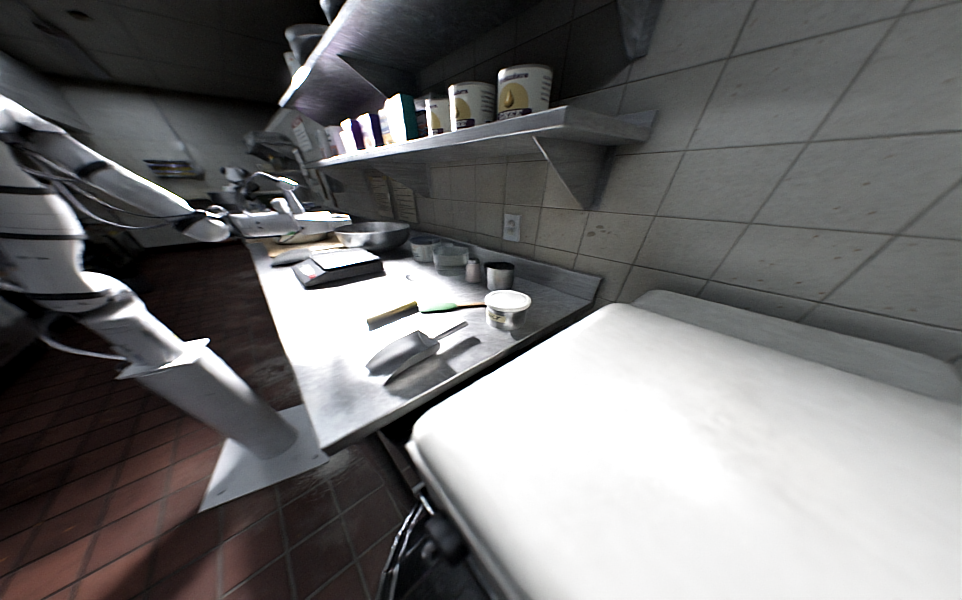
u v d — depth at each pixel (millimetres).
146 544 805
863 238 373
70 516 874
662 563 150
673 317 446
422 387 440
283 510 884
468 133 467
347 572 742
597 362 315
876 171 342
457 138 492
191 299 2484
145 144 3495
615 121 406
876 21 301
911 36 291
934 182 317
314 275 854
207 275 3120
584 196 596
